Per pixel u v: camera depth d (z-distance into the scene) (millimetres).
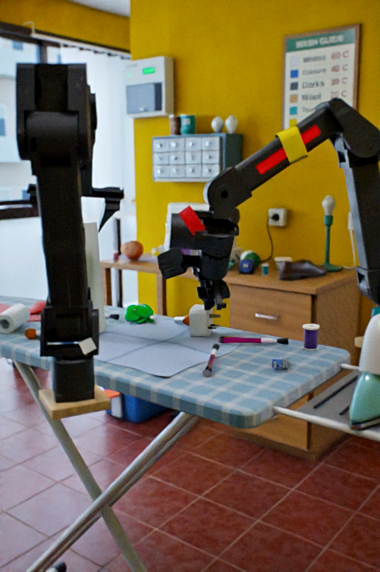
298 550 1904
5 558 1878
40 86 752
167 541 1956
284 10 2784
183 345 1134
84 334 824
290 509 2134
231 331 1223
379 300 1051
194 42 3121
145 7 3282
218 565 1835
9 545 1943
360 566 1824
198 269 1081
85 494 2246
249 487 2285
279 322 2431
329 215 2631
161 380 947
